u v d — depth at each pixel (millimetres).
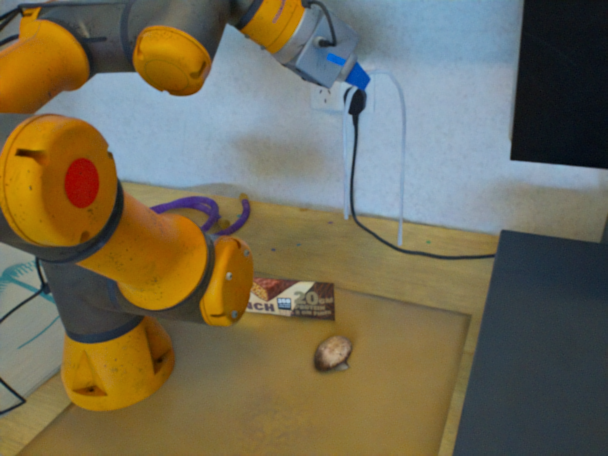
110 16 439
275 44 518
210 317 490
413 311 705
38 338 692
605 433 366
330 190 987
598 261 557
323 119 926
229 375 617
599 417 378
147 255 398
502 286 526
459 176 873
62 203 281
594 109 436
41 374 629
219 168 1070
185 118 1046
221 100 993
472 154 848
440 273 783
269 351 650
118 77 1067
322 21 511
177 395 593
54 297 543
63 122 280
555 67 401
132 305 510
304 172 992
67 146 281
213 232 936
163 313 479
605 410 384
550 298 505
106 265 375
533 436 367
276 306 697
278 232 924
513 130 498
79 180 292
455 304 715
